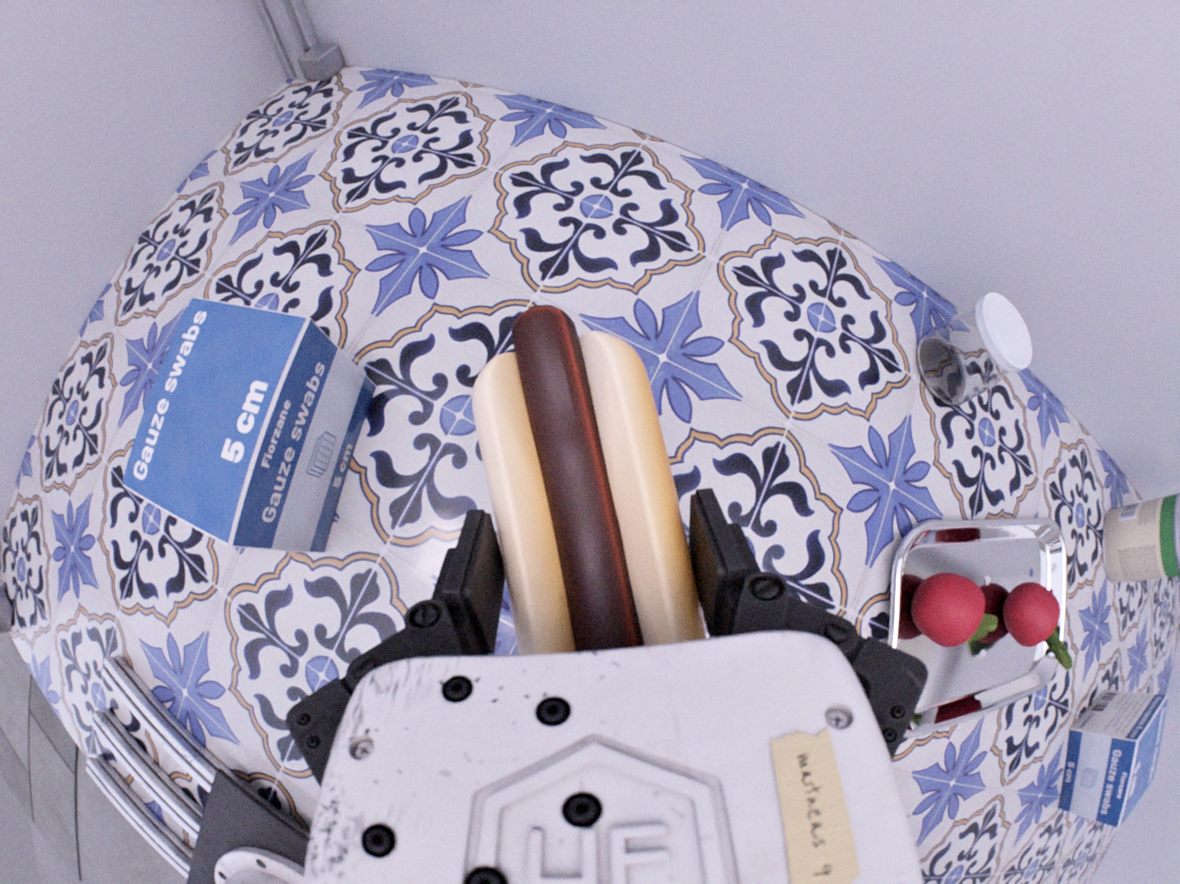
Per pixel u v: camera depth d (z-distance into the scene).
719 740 0.061
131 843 0.654
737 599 0.111
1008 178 0.203
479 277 0.319
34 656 0.207
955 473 0.297
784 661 0.072
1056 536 0.272
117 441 0.273
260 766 0.220
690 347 0.311
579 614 0.138
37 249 0.207
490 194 0.340
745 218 0.345
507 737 0.065
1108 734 0.175
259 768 0.220
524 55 0.329
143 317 0.304
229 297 0.310
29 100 0.117
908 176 0.264
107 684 0.217
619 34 0.277
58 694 0.202
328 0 0.302
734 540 0.121
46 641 0.215
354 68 0.396
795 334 0.319
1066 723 0.233
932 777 0.231
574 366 0.149
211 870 0.165
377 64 0.388
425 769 0.060
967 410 0.312
